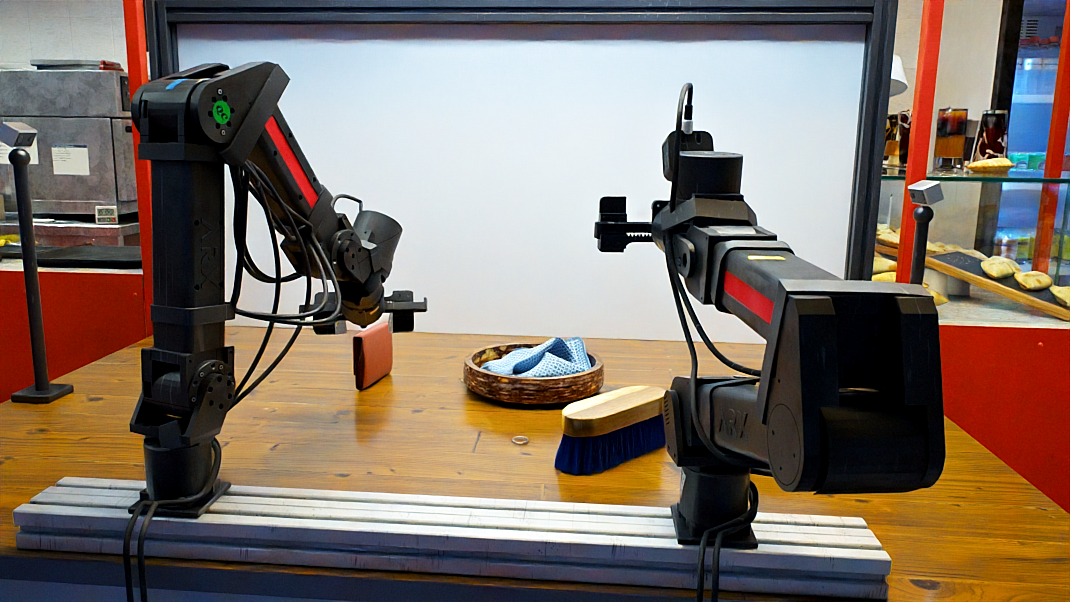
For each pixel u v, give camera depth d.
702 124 1.541
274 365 0.857
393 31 1.561
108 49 3.746
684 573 0.727
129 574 0.724
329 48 1.578
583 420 0.964
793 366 0.477
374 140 1.603
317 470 0.978
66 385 1.252
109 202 3.327
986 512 0.889
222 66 0.830
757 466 0.636
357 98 1.591
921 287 0.496
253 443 1.060
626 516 0.790
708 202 0.730
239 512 0.782
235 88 0.762
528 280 1.627
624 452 1.017
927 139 1.640
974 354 1.709
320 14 1.528
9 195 3.358
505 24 1.540
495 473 0.975
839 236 1.557
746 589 0.724
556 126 1.566
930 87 1.622
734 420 0.619
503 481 0.953
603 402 1.024
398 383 1.323
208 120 0.737
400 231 1.051
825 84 1.508
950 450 1.067
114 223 3.255
